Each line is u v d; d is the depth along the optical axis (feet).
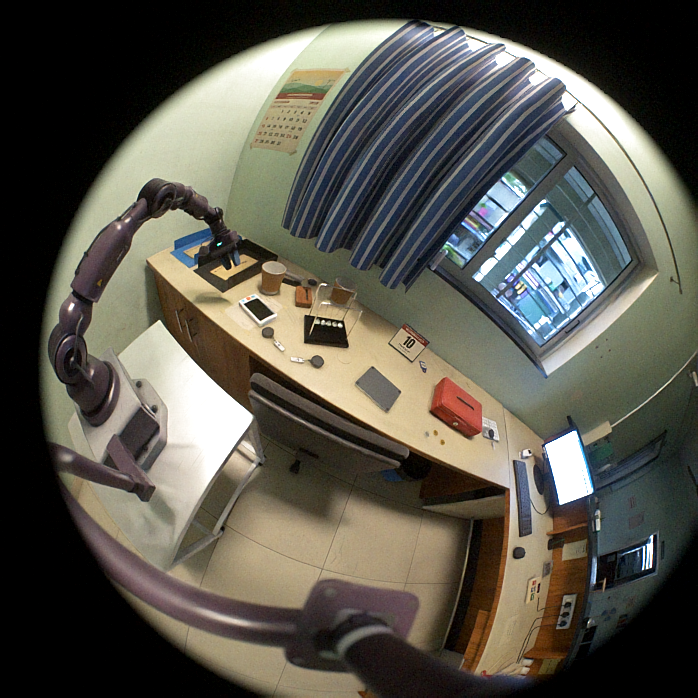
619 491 6.115
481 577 2.890
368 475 4.059
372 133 1.225
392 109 0.934
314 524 2.875
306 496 3.143
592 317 2.357
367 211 2.092
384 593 0.180
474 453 2.558
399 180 1.485
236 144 1.143
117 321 1.036
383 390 2.321
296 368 1.920
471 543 3.958
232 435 1.246
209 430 1.142
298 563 2.223
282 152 1.523
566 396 3.214
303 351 2.079
